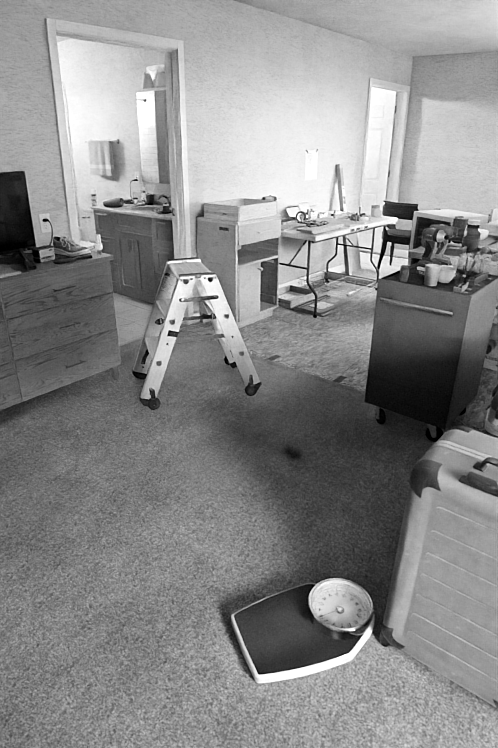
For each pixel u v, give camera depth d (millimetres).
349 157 5488
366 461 2487
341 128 5217
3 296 2540
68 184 3102
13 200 2737
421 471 1255
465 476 1204
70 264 2764
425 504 1272
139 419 2849
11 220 2761
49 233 3115
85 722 1341
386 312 2521
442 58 5752
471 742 1291
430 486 1243
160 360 2874
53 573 1826
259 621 1600
